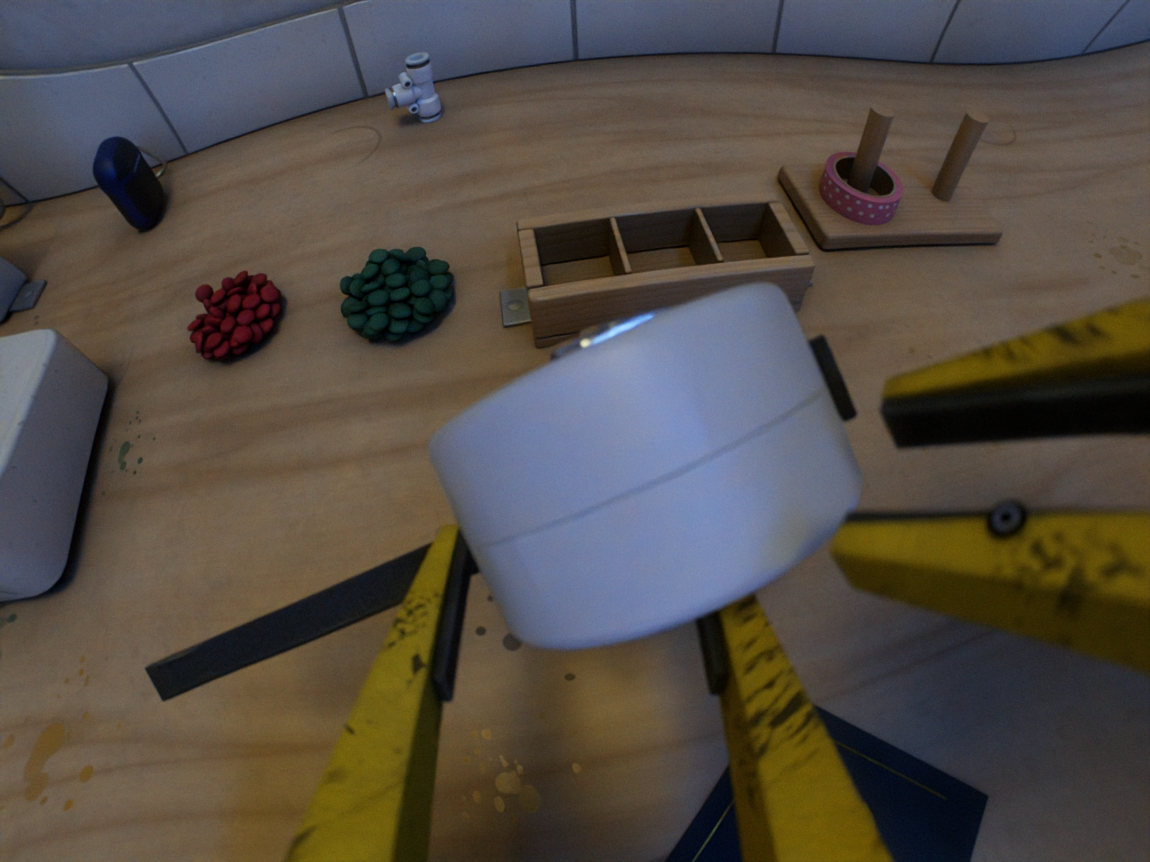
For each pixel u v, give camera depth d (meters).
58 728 0.171
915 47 0.362
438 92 0.355
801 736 0.064
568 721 0.175
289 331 0.257
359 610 0.114
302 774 0.167
